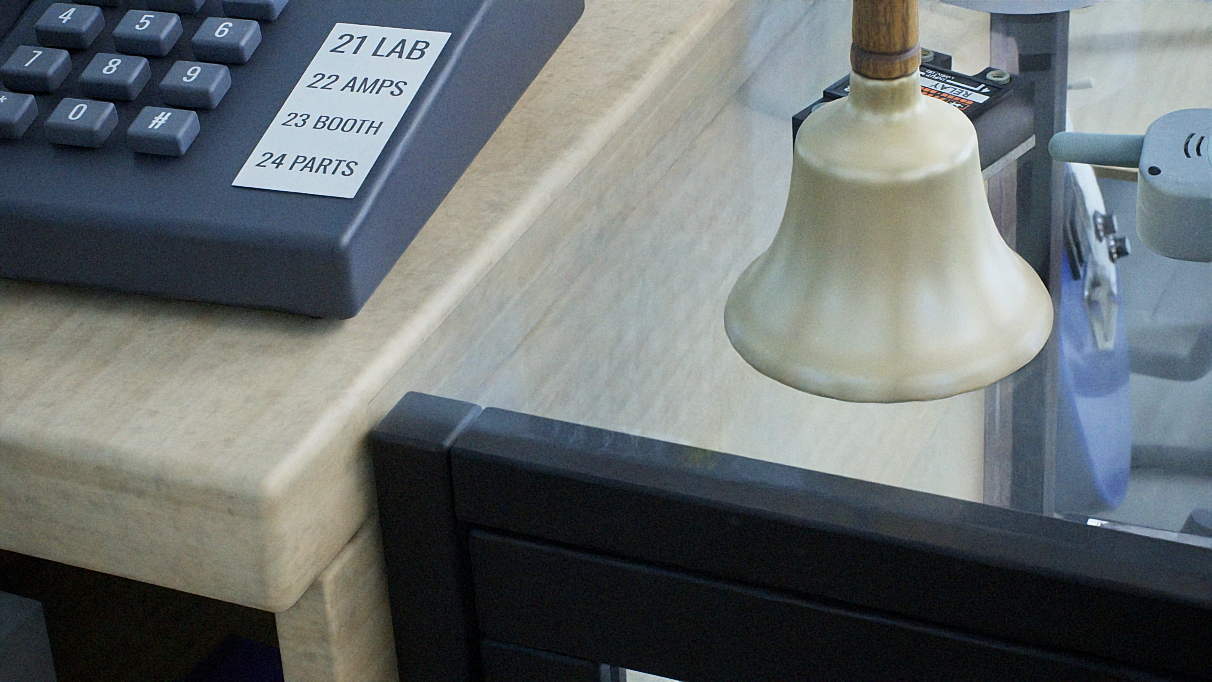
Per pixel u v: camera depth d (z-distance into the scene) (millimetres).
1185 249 730
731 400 960
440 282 746
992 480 1313
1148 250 2621
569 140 811
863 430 1108
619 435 694
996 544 646
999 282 696
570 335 821
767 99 942
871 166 674
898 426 1153
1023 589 642
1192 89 2606
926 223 679
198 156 745
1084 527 650
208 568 690
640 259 861
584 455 687
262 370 714
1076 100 2600
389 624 742
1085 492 1971
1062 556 641
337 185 728
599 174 821
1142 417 2384
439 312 739
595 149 815
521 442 693
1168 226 729
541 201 787
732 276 940
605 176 825
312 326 731
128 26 782
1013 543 646
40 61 773
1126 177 2486
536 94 838
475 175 796
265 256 718
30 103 760
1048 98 1193
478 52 784
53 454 693
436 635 727
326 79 765
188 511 683
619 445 690
